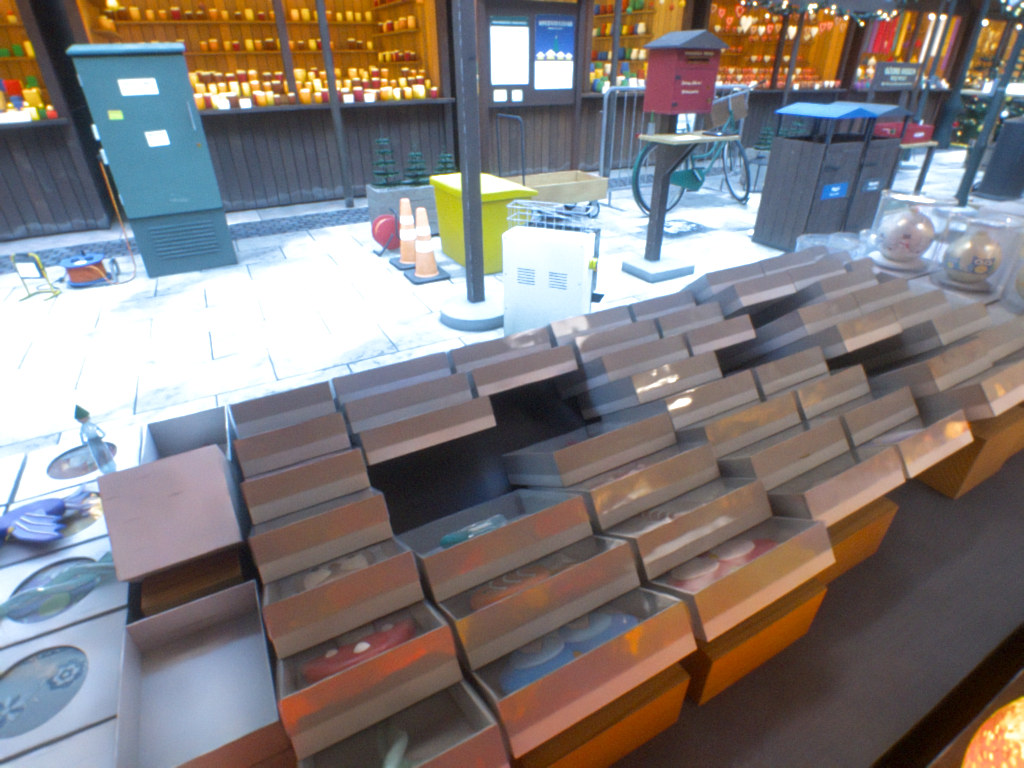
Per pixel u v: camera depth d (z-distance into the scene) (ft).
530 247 8.156
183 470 1.290
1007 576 1.483
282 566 1.193
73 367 8.698
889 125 14.716
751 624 1.180
